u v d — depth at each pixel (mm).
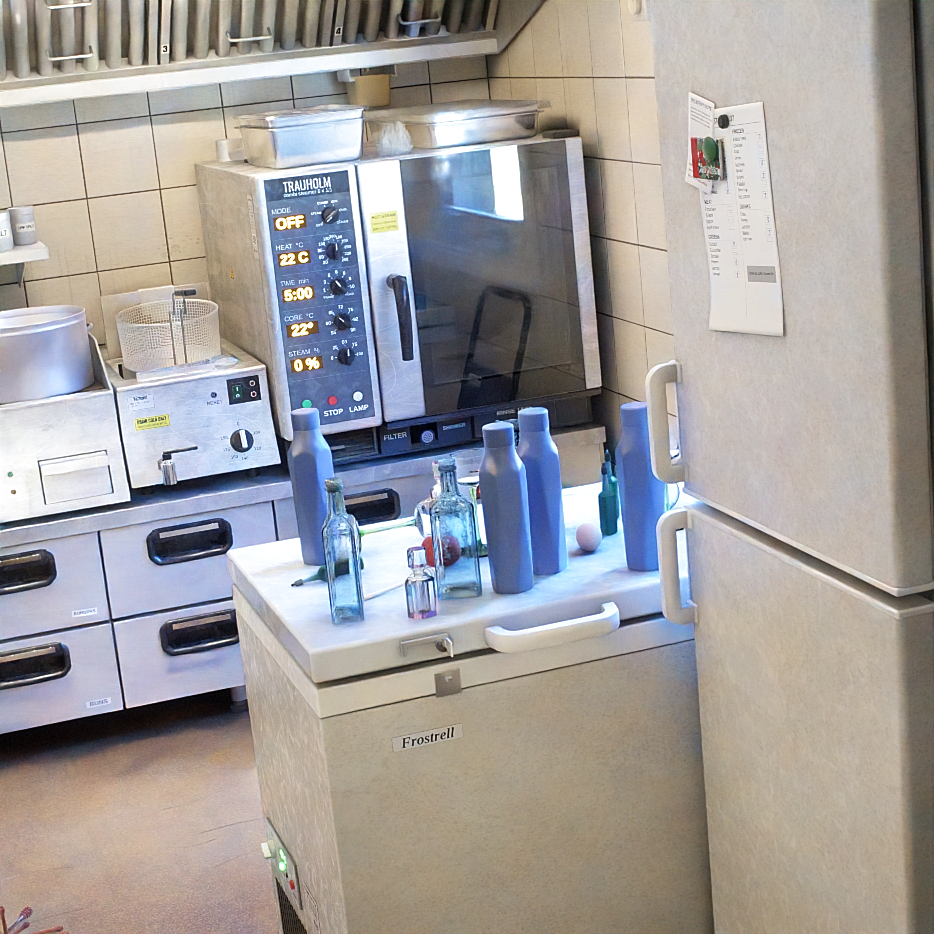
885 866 2321
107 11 4603
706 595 2715
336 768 2712
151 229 5021
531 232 4858
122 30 4707
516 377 4584
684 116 2514
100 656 4438
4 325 4581
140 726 4637
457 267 5199
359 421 4472
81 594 4393
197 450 4427
